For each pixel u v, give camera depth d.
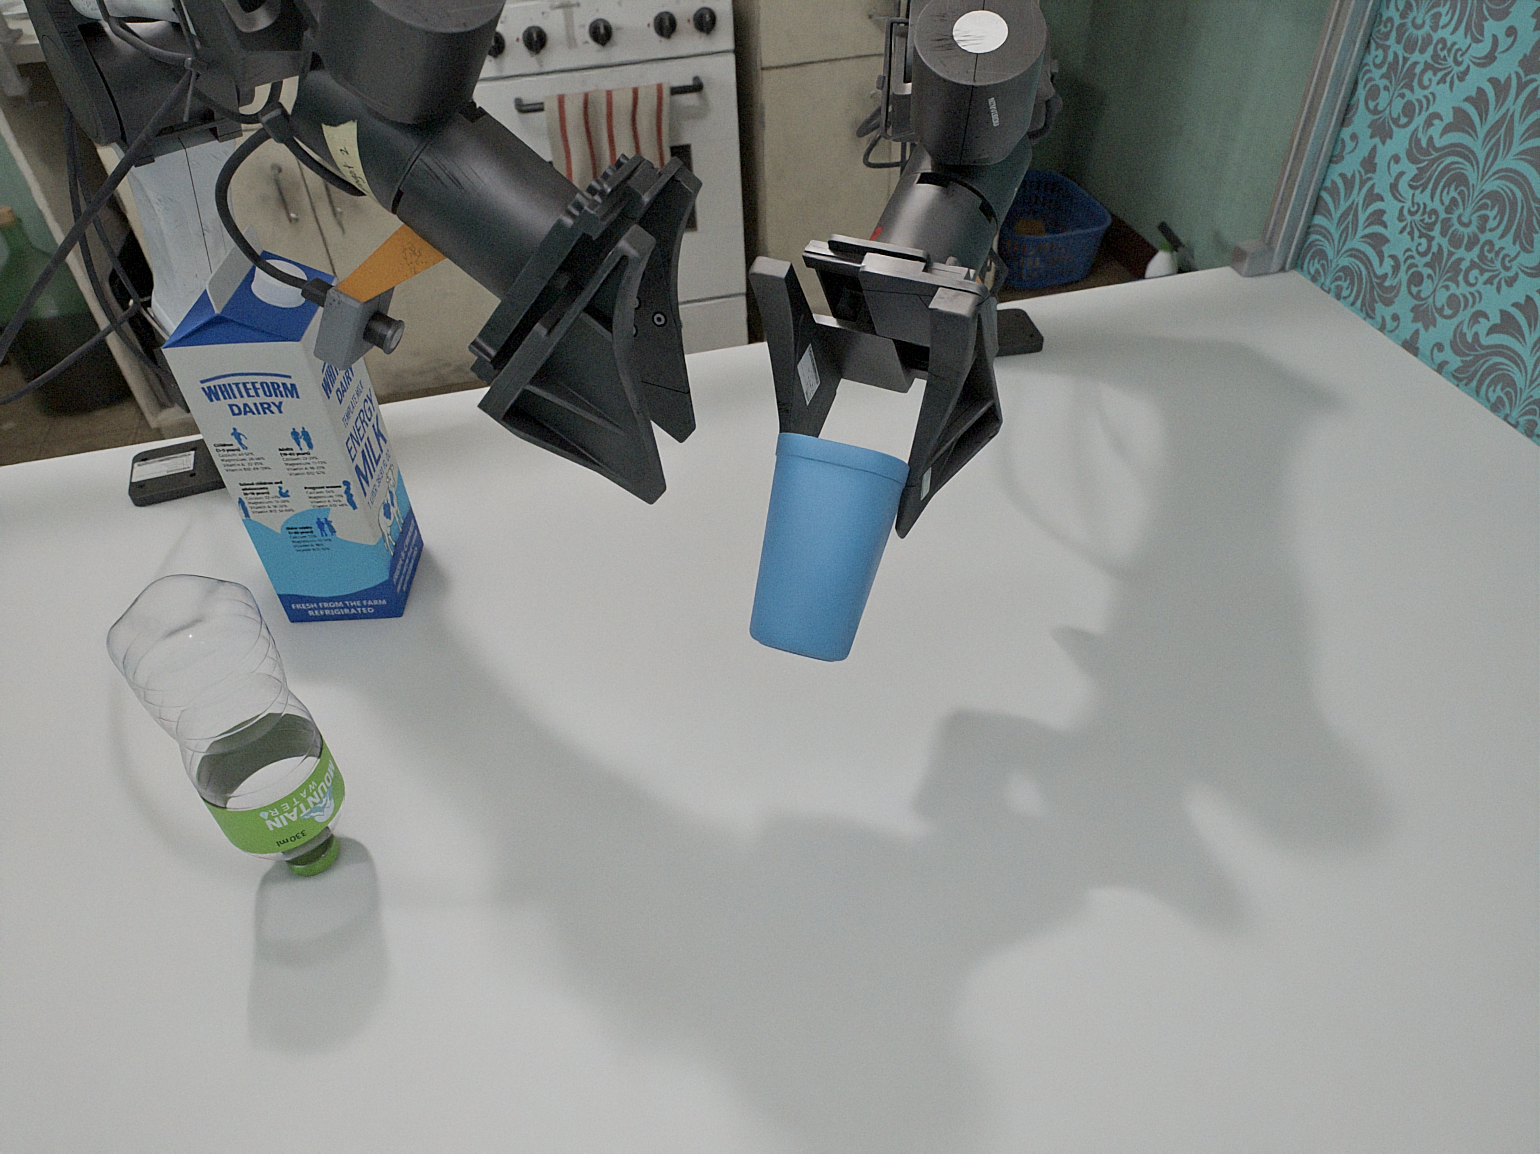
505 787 0.656
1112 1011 0.539
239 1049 0.540
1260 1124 0.497
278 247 2.082
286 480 0.684
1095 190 2.901
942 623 0.747
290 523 0.708
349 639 0.756
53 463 0.931
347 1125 0.511
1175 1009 0.538
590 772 0.662
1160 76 2.523
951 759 0.659
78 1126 0.515
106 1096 0.525
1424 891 0.582
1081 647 0.725
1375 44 0.955
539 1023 0.545
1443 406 0.920
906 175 0.531
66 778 0.673
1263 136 2.220
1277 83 2.151
